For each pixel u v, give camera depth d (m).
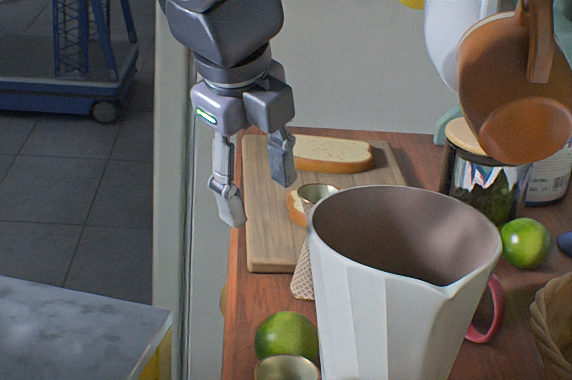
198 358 1.612
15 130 3.428
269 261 0.924
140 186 3.075
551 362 0.727
